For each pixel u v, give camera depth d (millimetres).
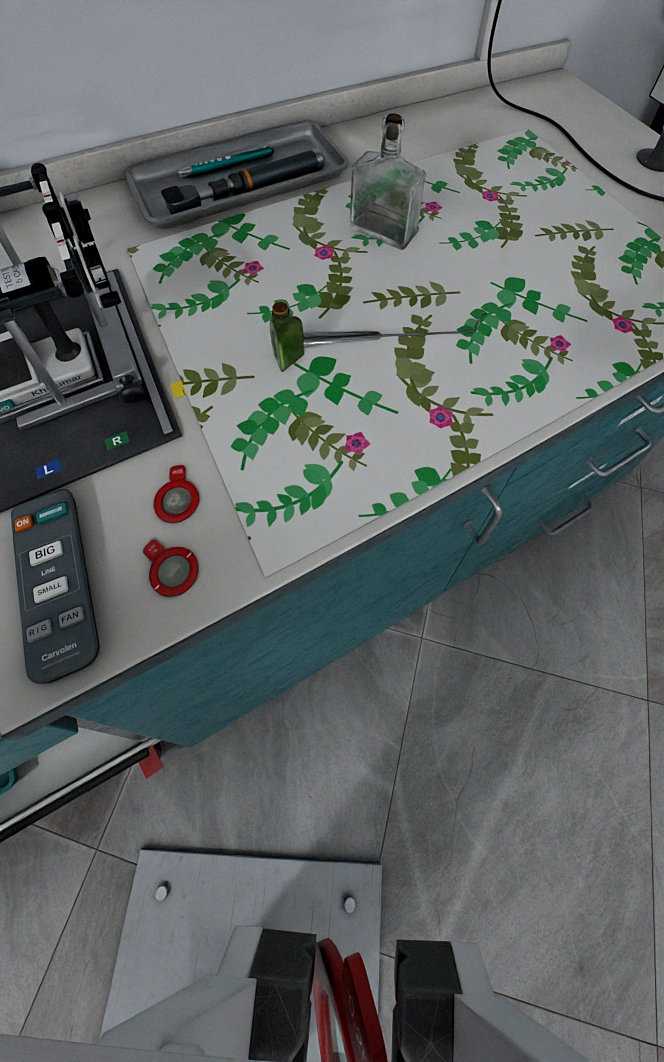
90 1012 786
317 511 489
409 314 637
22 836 905
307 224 722
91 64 656
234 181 727
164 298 631
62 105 671
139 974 805
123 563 452
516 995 821
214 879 878
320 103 836
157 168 759
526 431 550
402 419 551
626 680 1105
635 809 973
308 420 545
